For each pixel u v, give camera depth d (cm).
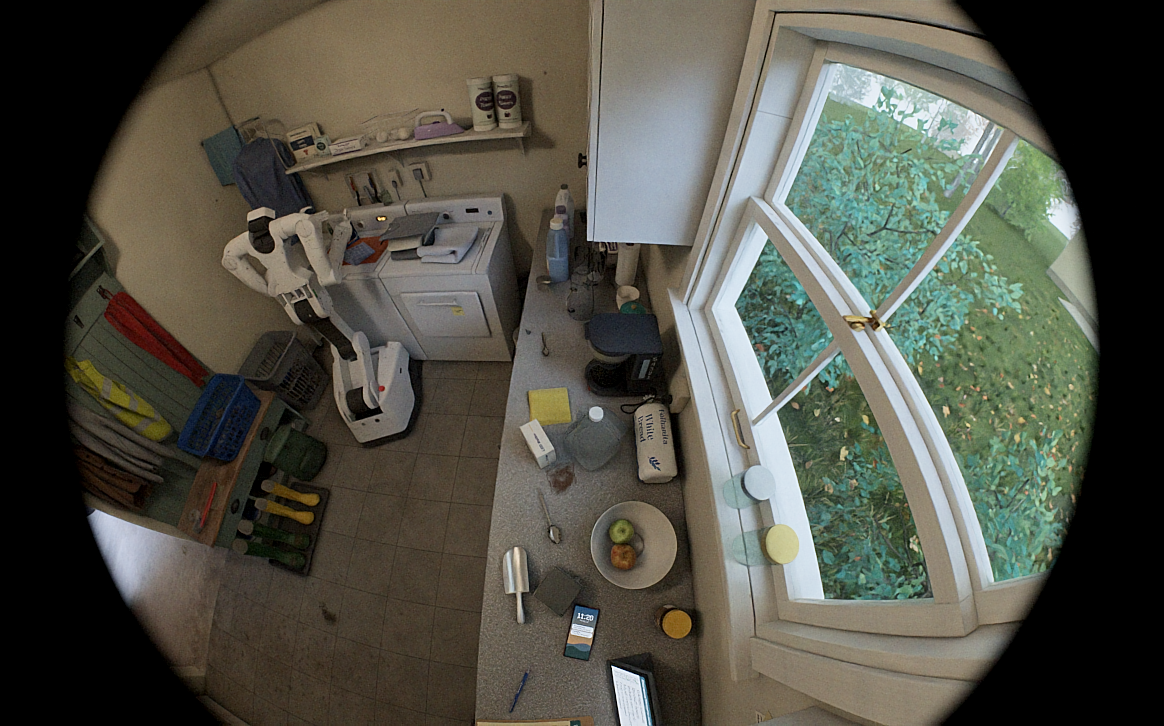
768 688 34.7
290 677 93.5
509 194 194.8
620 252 138.6
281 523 148.7
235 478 123.8
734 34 42.8
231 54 86.0
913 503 24.4
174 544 119.7
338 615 123.1
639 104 56.8
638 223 82.0
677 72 50.7
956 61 12.3
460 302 176.7
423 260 164.2
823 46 33.7
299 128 127.4
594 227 83.4
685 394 91.2
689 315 92.8
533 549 83.1
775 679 32.5
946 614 15.8
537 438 93.0
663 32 44.3
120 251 69.7
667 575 78.5
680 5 39.7
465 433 199.0
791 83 42.2
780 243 53.5
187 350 119.5
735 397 73.1
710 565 67.7
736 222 69.2
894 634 21.1
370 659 111.5
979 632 11.8
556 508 90.8
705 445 67.4
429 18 105.1
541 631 69.1
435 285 169.3
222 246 139.7
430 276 163.8
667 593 75.4
